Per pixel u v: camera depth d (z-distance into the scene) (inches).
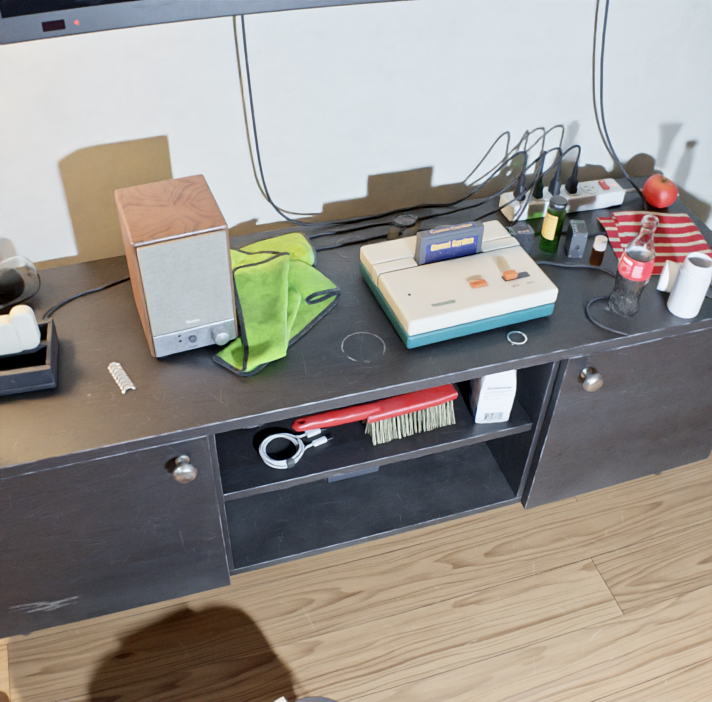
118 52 45.43
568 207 57.69
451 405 53.26
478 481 60.19
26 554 45.50
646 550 61.37
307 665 54.22
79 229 52.55
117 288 50.74
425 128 55.43
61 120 47.13
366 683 53.38
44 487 42.21
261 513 57.67
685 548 61.52
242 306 48.59
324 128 53.08
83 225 52.45
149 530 47.38
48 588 48.31
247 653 54.73
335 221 56.13
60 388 44.32
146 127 49.18
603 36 52.12
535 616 57.21
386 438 52.69
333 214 58.09
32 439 41.60
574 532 62.52
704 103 61.21
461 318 46.70
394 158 56.37
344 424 53.57
